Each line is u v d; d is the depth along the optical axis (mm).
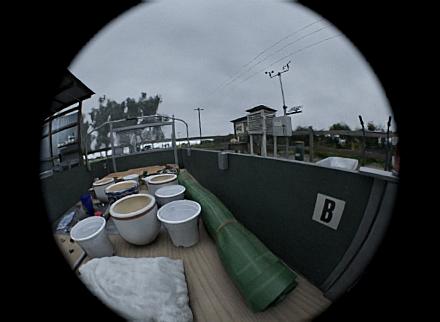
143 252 328
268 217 342
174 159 1773
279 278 151
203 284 234
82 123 26395
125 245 341
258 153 2901
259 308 116
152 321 86
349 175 134
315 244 191
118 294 103
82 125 26844
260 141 2849
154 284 159
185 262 311
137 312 87
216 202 505
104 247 239
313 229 202
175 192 673
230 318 132
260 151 2890
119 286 119
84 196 509
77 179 644
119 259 192
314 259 185
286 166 268
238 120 3429
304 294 147
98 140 32343
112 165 1383
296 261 234
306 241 215
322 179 186
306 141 8418
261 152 2661
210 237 435
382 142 3004
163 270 214
